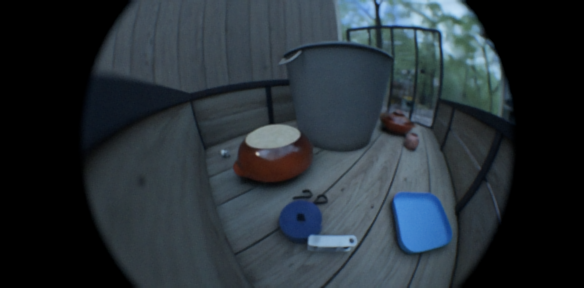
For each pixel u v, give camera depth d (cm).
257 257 16.4
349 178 35.6
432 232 12.9
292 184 34.9
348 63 30.6
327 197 29.9
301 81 41.8
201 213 13.8
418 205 21.1
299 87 44.3
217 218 21.0
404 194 24.4
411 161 38.9
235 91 57.9
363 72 31.5
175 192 9.0
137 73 26.4
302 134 37.1
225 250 13.2
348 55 29.2
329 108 40.9
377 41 314.9
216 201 28.0
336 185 33.5
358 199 28.1
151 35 21.8
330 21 115.1
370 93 35.7
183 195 10.8
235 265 12.0
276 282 12.2
